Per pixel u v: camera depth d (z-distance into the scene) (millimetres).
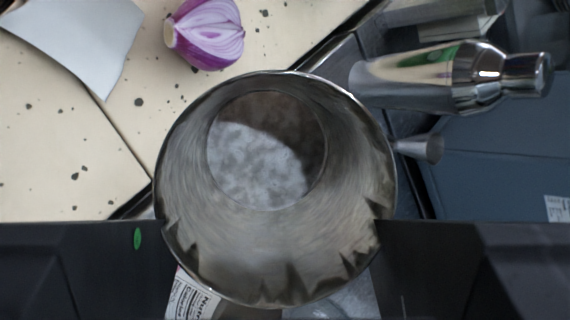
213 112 197
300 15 545
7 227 72
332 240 168
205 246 159
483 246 71
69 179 385
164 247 137
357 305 639
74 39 367
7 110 350
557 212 577
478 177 625
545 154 555
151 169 434
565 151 545
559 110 611
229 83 131
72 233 75
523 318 61
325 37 615
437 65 480
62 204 383
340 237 165
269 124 218
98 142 398
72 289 75
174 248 137
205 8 397
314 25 562
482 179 622
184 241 147
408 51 530
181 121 133
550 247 71
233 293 142
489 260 70
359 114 140
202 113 164
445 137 670
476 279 74
